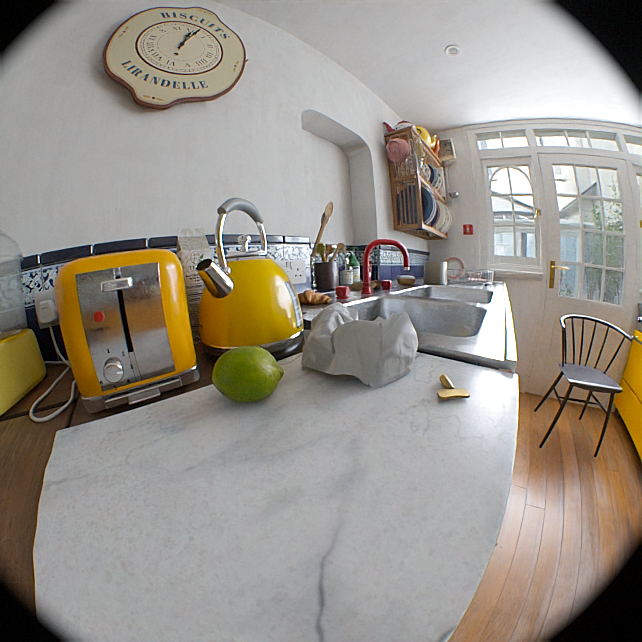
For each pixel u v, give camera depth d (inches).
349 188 49.48
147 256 9.12
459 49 19.28
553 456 26.53
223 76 18.14
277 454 5.82
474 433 5.47
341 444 6.10
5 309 9.33
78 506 2.71
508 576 10.27
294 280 31.56
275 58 22.98
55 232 12.47
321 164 42.43
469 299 40.59
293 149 29.60
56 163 10.45
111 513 2.97
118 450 5.12
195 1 10.18
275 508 4.05
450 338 13.02
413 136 42.09
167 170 19.06
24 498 2.29
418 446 5.55
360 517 3.68
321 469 5.21
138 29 8.08
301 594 2.08
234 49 17.28
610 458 15.14
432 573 2.06
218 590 2.01
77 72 7.10
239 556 2.80
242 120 23.19
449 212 57.57
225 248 25.41
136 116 14.59
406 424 6.61
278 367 8.64
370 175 45.14
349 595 2.00
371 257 50.00
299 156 30.59
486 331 13.63
